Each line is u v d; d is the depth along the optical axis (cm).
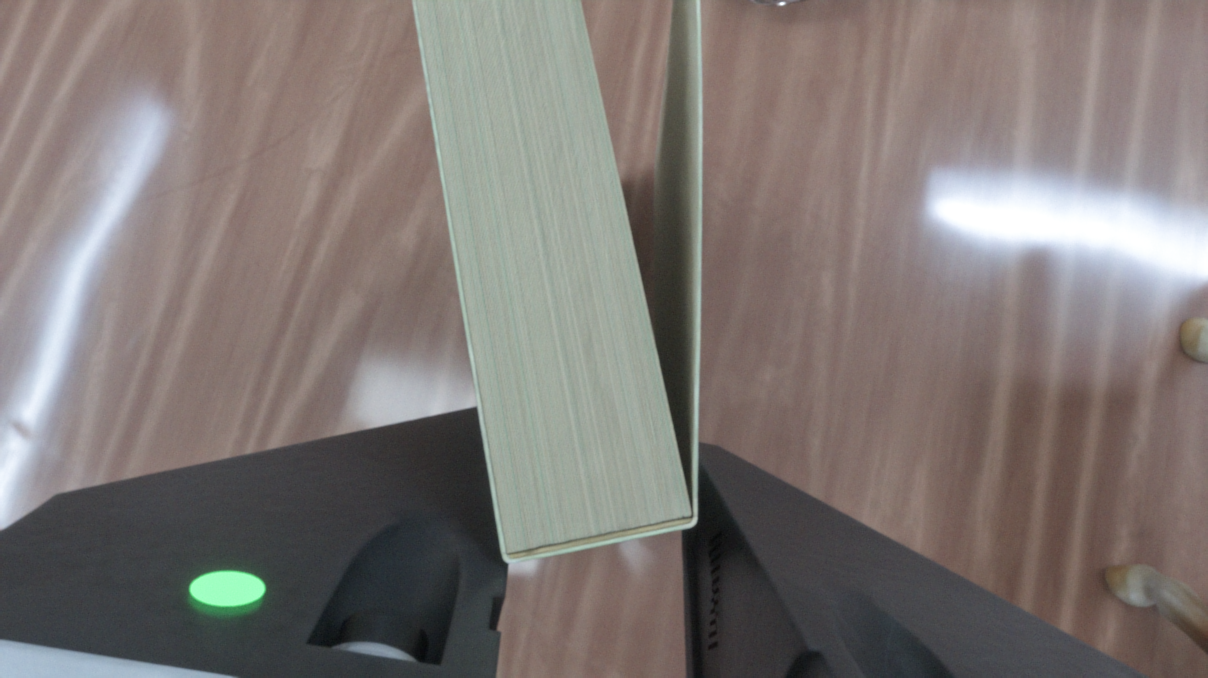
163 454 22.9
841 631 6.4
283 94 25.3
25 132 25.3
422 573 6.0
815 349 23.0
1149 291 23.0
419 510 6.6
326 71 25.4
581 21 6.9
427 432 8.6
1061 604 21.2
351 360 23.3
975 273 23.3
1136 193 23.7
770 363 22.9
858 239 23.6
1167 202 23.6
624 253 6.4
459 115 6.7
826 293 23.3
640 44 25.3
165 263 24.2
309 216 24.4
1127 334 22.8
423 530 6.4
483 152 6.6
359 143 24.8
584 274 6.4
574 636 21.5
